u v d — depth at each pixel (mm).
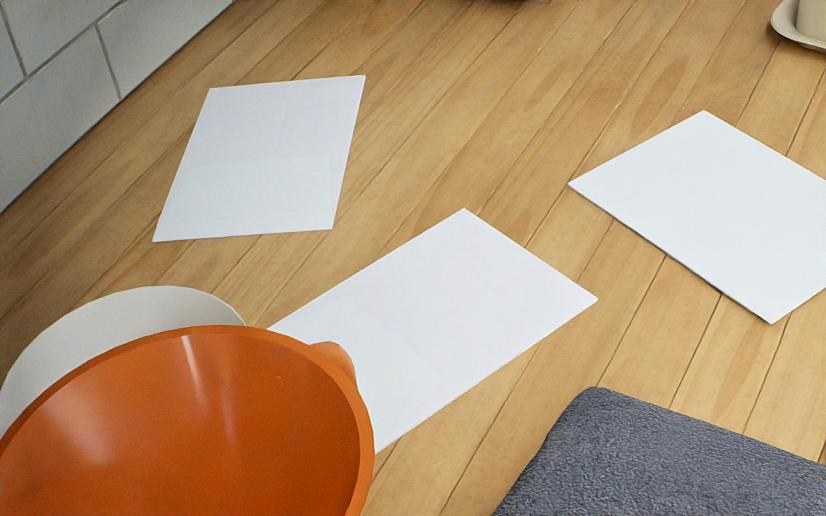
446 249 707
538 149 778
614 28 885
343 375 342
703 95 816
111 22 811
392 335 657
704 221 715
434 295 680
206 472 370
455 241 712
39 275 713
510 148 780
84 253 726
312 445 353
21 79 742
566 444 578
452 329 660
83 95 805
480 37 883
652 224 715
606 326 659
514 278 687
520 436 606
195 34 909
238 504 374
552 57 858
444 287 684
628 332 655
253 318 676
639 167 756
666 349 645
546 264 694
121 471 357
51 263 721
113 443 355
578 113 805
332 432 343
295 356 350
